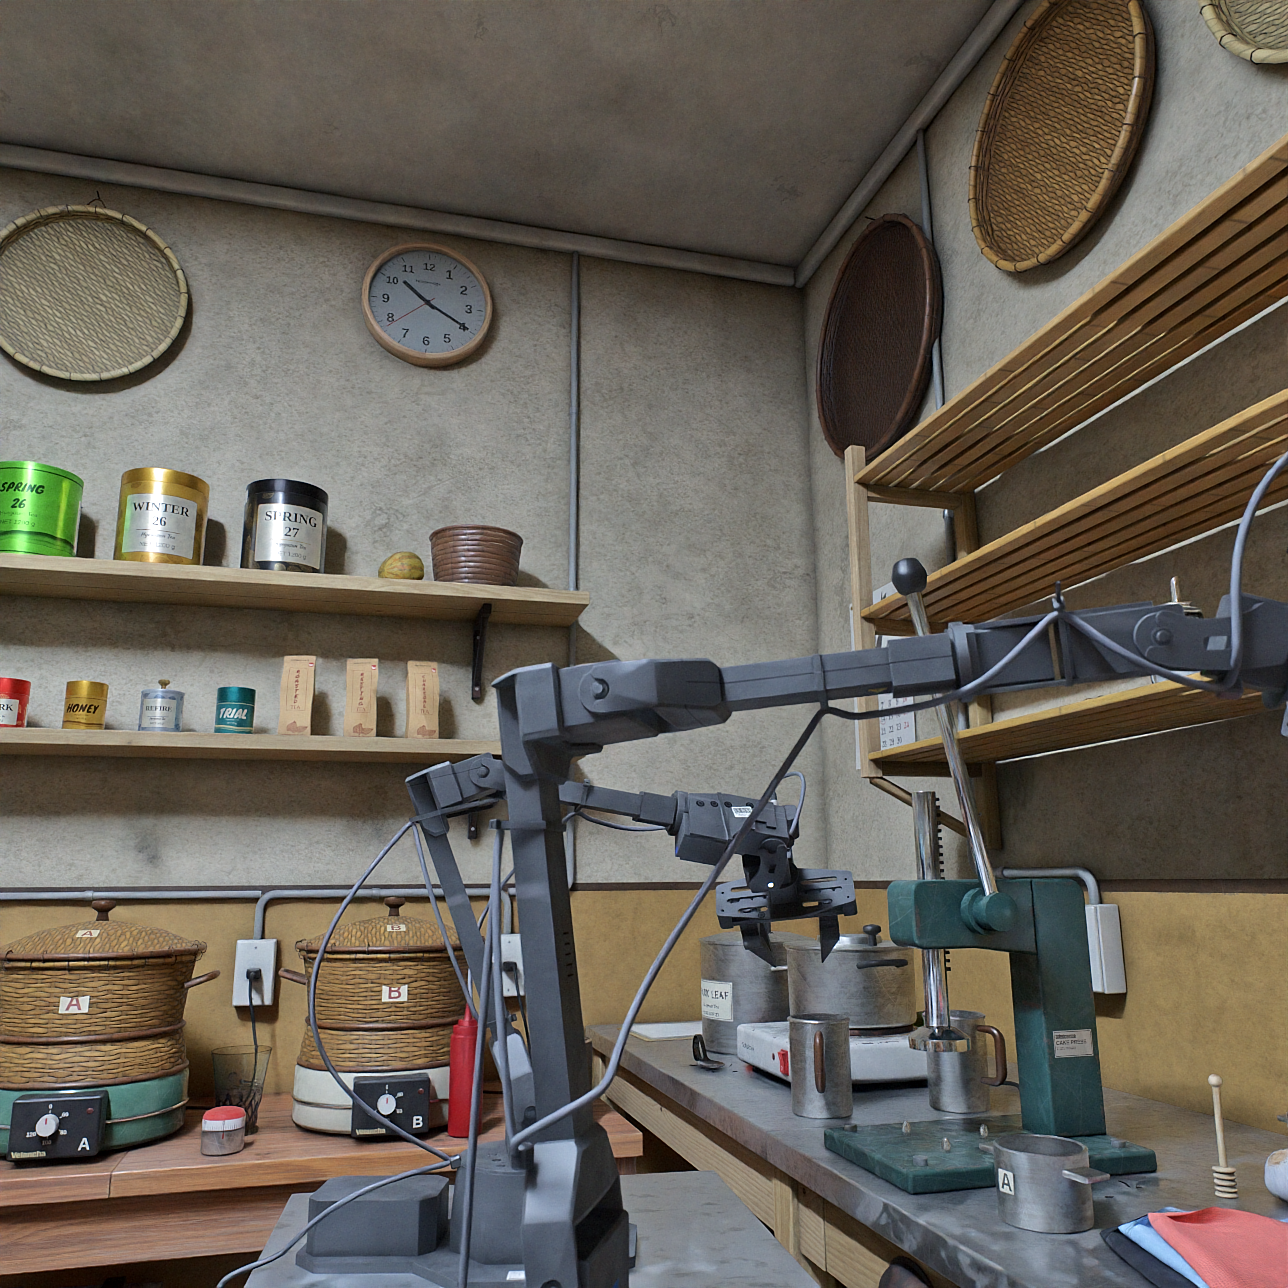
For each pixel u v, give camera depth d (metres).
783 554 2.649
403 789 2.280
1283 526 1.318
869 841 2.313
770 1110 1.424
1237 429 1.090
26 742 1.922
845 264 2.477
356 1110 1.670
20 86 2.155
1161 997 1.471
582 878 2.344
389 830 2.254
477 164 2.399
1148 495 1.277
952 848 1.996
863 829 2.343
